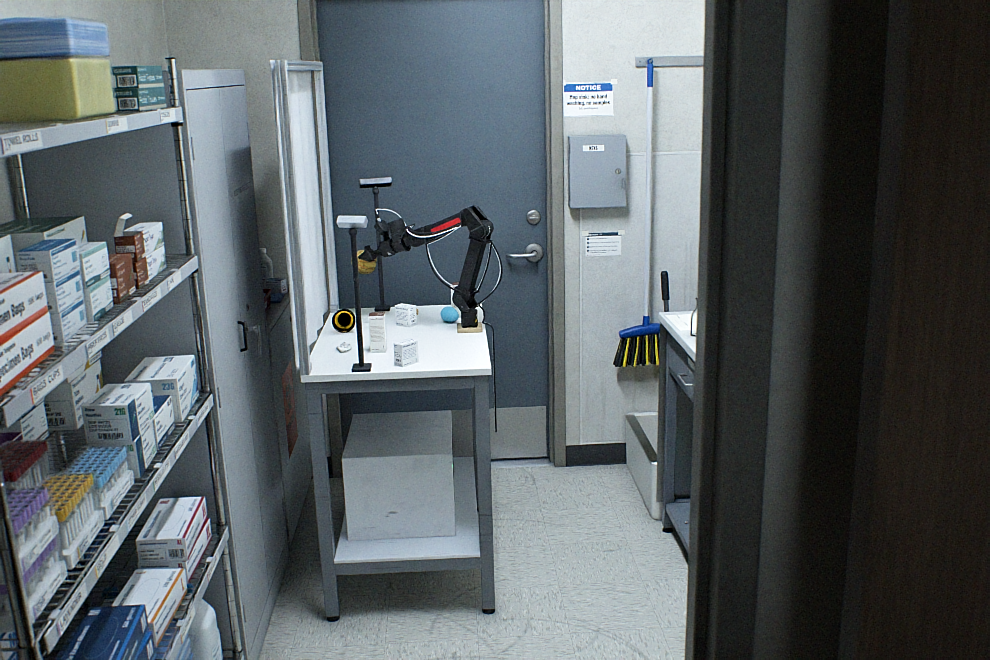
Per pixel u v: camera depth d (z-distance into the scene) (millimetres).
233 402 2825
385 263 4210
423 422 3505
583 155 3976
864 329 1117
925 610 933
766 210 1060
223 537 2597
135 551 2729
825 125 1051
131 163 2441
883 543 910
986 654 952
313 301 3324
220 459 2670
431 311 3701
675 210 4134
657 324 4187
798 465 1159
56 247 1641
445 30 3964
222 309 2735
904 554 914
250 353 3098
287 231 2902
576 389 4326
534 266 4254
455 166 4116
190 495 2693
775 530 1181
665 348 3612
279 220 4044
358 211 4142
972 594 932
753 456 1139
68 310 1680
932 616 936
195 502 2515
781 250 1086
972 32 786
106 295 1874
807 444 1152
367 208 4141
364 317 3639
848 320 1113
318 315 3484
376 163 4092
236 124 3013
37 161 2424
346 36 3946
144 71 2150
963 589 930
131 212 2474
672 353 3496
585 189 4015
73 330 1700
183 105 2411
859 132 1055
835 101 1044
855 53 1032
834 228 1083
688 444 3723
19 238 2123
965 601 933
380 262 3692
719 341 1140
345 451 3255
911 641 942
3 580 1421
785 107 1043
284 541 3557
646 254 4102
